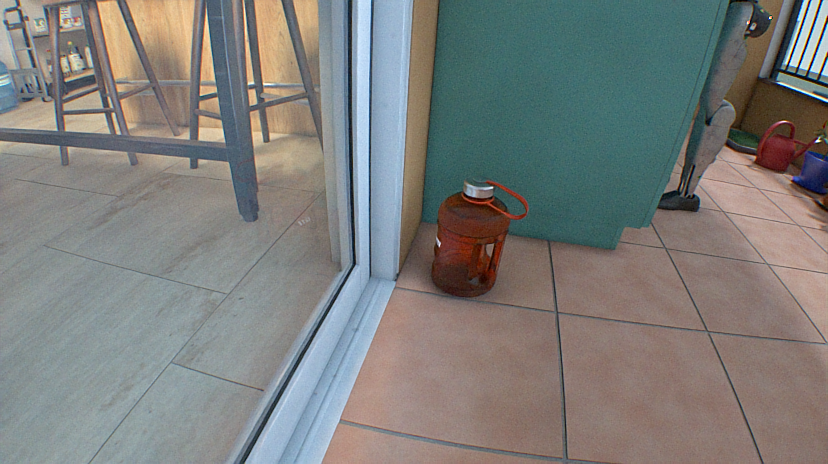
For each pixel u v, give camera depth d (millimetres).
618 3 667
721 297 825
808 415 534
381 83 602
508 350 684
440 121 884
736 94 2299
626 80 747
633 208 904
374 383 611
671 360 664
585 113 805
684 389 605
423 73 720
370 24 539
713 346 694
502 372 641
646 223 920
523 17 722
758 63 2146
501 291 824
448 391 605
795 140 1654
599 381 626
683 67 703
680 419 553
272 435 447
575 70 760
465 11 738
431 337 704
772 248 1030
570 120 821
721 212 1219
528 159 893
